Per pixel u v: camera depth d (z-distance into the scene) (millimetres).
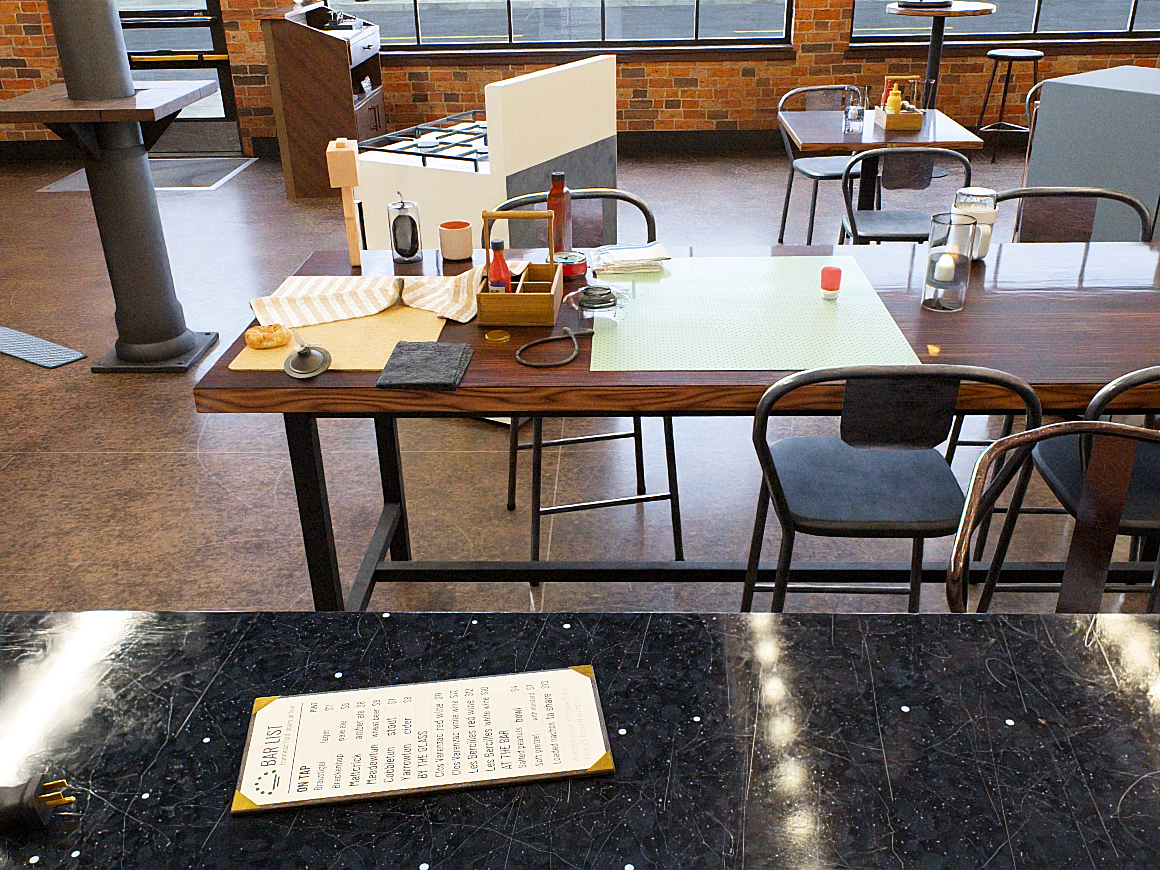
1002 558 2480
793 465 2243
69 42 3908
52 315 5061
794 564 2617
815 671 967
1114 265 2498
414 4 7782
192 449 3775
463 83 7886
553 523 3275
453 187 3545
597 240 3032
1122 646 990
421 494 3453
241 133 8105
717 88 7841
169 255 5900
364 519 3320
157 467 3659
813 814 817
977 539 2898
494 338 2139
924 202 6570
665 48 7722
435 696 939
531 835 804
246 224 6444
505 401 1961
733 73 7790
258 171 7732
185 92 4106
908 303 2297
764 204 6607
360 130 6889
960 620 1031
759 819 814
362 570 2631
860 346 2081
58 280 5541
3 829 814
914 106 4785
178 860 790
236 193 7149
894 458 2265
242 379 2003
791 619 1038
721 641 1009
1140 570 2565
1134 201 2878
